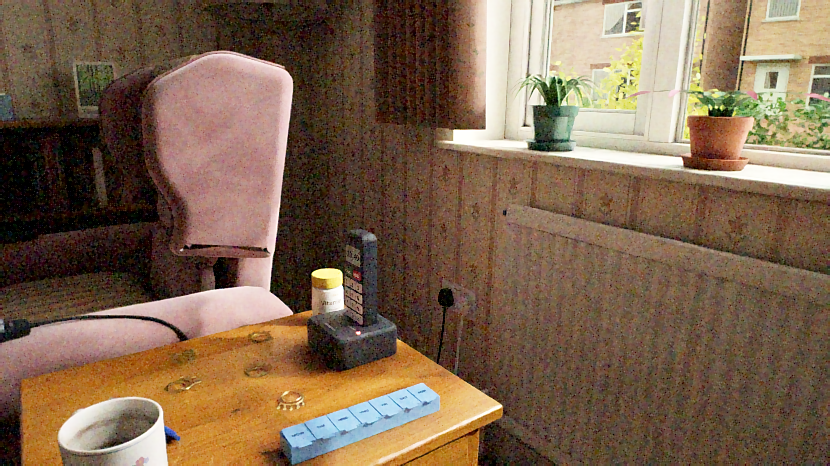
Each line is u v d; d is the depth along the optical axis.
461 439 0.643
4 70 1.595
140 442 0.437
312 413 0.644
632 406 1.074
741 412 0.899
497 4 1.478
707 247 0.915
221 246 0.966
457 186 1.499
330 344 0.749
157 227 1.399
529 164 1.276
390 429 0.616
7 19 1.573
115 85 1.310
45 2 1.620
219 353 0.790
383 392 0.693
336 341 0.739
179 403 0.659
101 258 1.368
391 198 1.778
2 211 1.542
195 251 0.953
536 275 1.234
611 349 1.094
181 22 1.862
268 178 0.976
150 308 0.902
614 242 1.048
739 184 0.876
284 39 2.094
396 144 1.712
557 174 1.213
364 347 0.758
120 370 0.735
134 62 1.801
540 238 1.211
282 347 0.812
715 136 0.941
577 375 1.178
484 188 1.413
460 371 1.605
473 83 1.281
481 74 1.279
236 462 0.555
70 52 1.686
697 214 0.969
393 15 1.457
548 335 1.223
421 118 1.431
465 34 1.253
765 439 0.869
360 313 0.782
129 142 1.340
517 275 1.285
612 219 1.114
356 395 0.685
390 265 1.841
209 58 0.901
